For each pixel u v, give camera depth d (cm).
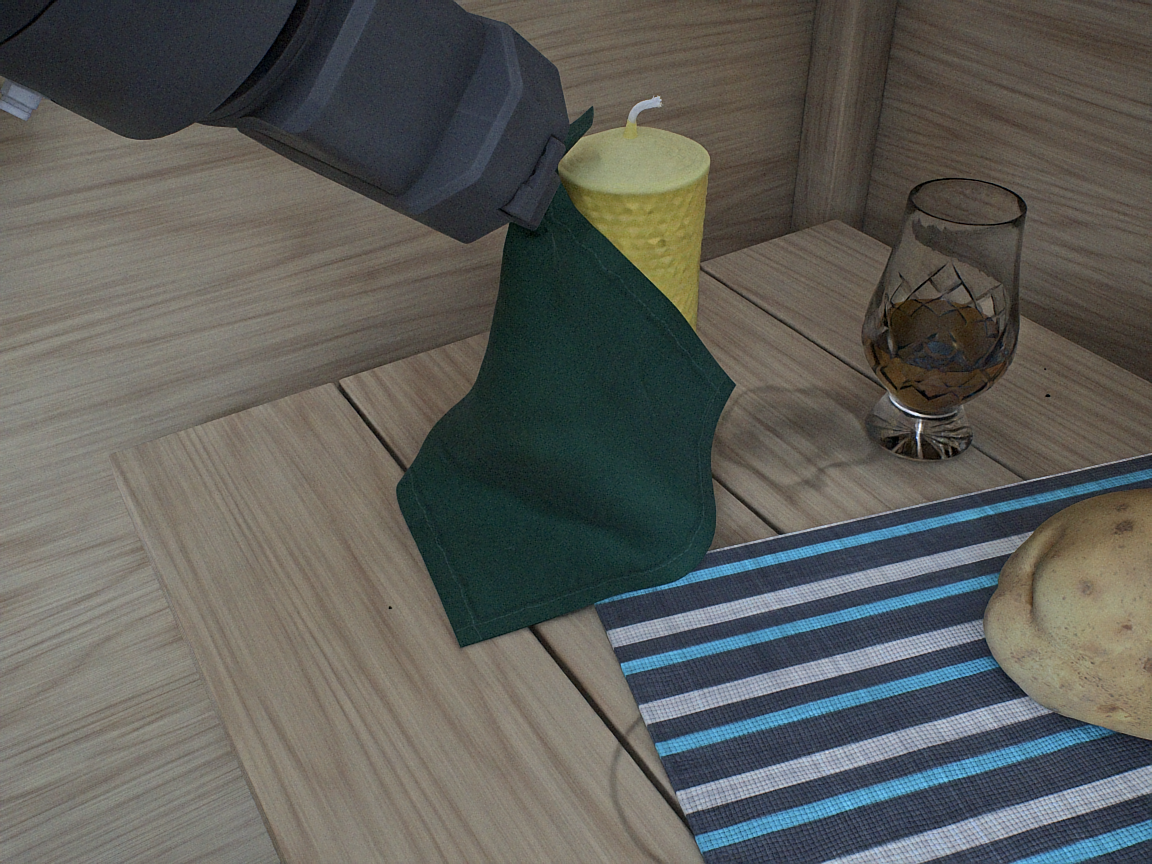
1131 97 52.5
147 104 23.8
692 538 41.3
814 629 39.4
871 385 52.6
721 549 42.9
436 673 38.3
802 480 46.7
